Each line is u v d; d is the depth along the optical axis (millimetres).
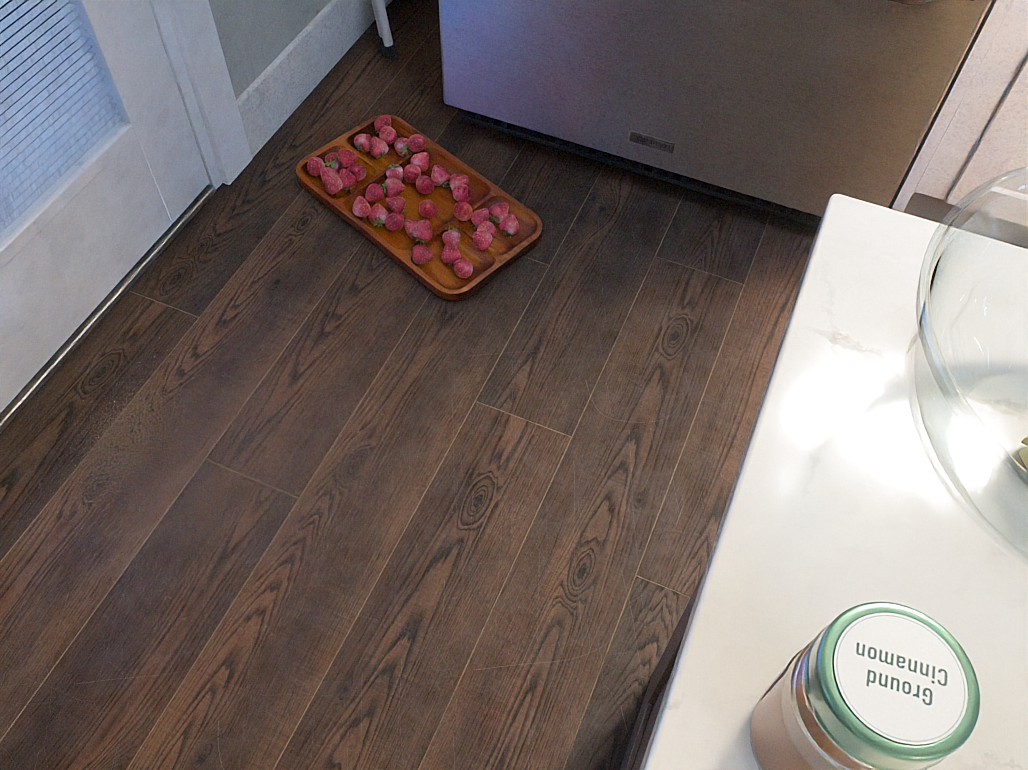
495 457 1526
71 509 1454
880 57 1438
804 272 567
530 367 1635
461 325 1686
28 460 1504
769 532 451
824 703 310
